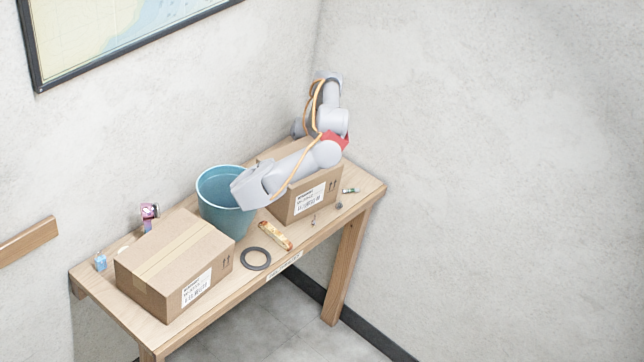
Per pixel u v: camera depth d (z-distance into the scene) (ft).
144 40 5.000
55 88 4.768
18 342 6.269
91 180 5.630
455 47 5.574
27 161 5.004
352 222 7.448
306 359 8.545
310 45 6.661
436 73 5.853
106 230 6.184
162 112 5.733
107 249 6.303
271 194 5.390
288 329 8.820
